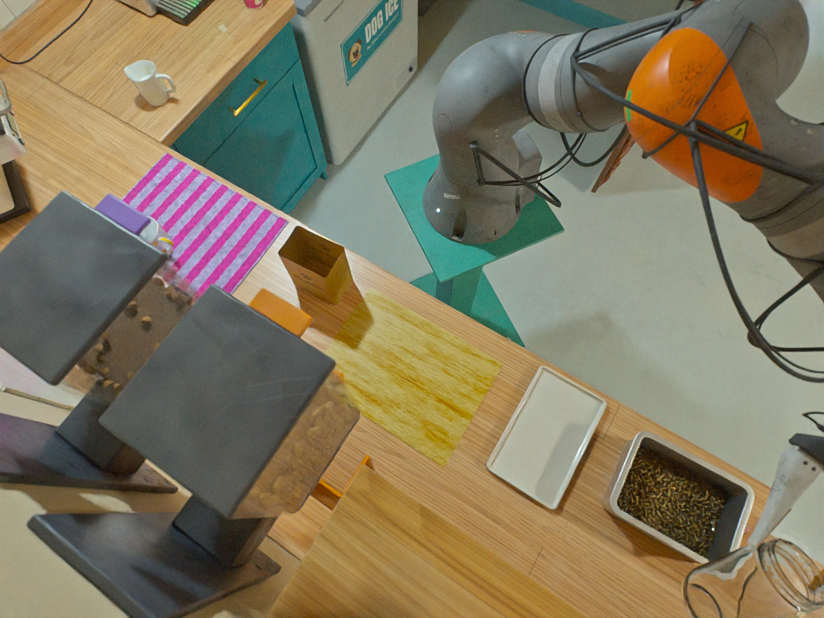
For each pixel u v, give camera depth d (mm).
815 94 2441
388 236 2244
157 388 444
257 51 1499
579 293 2110
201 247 1224
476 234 1201
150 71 1365
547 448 1023
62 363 456
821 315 2036
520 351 1104
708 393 1939
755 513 969
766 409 1910
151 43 1488
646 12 2448
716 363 1981
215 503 408
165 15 1529
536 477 1004
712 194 584
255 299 475
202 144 1532
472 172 1015
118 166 1328
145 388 445
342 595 505
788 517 1772
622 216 2236
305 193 2221
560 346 2030
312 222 2285
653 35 634
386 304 1155
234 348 455
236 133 1640
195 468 418
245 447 423
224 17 1516
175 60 1459
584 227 2223
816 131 518
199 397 440
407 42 2308
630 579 937
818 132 518
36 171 1333
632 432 1032
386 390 1082
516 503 992
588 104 692
